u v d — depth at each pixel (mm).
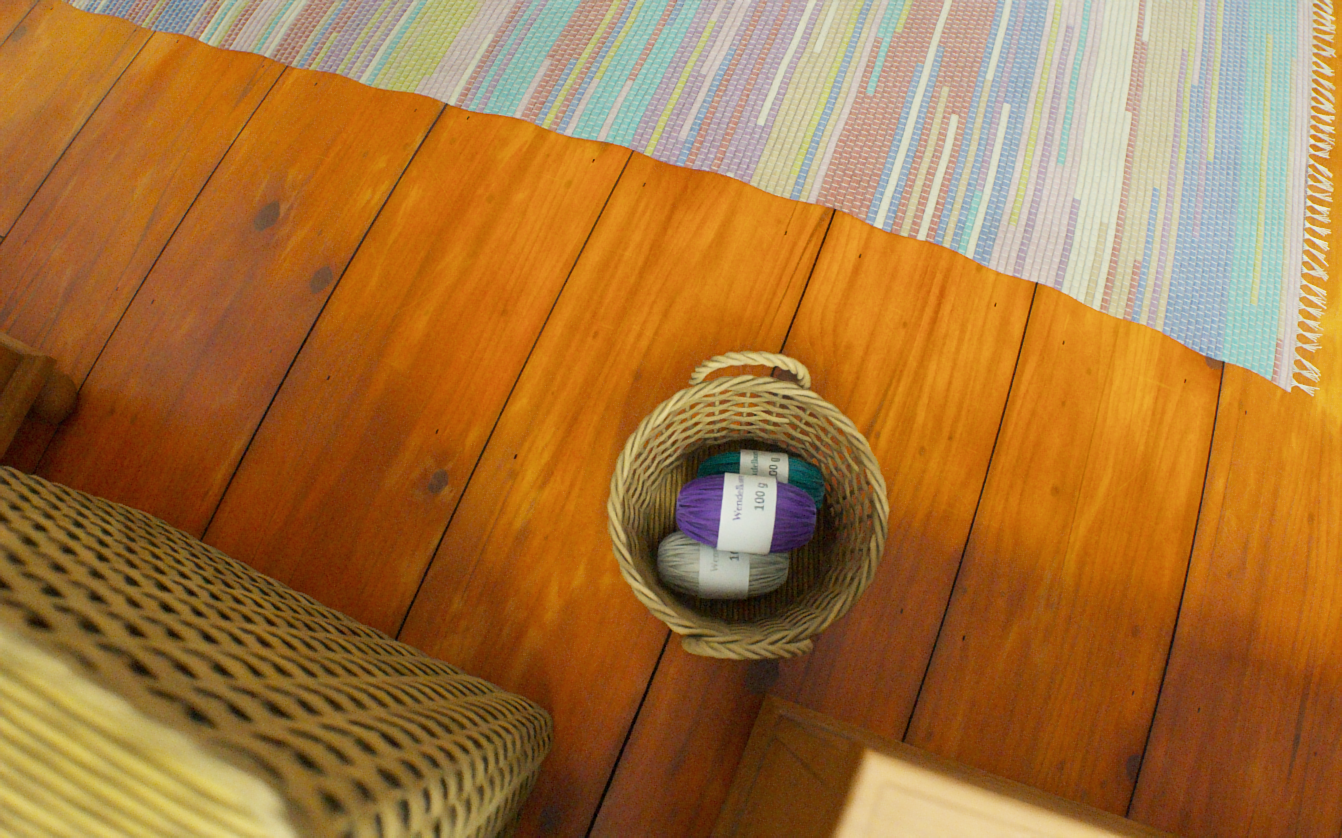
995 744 794
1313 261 976
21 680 232
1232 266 965
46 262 958
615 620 832
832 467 811
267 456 881
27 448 878
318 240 966
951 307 945
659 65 1044
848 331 934
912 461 887
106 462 875
